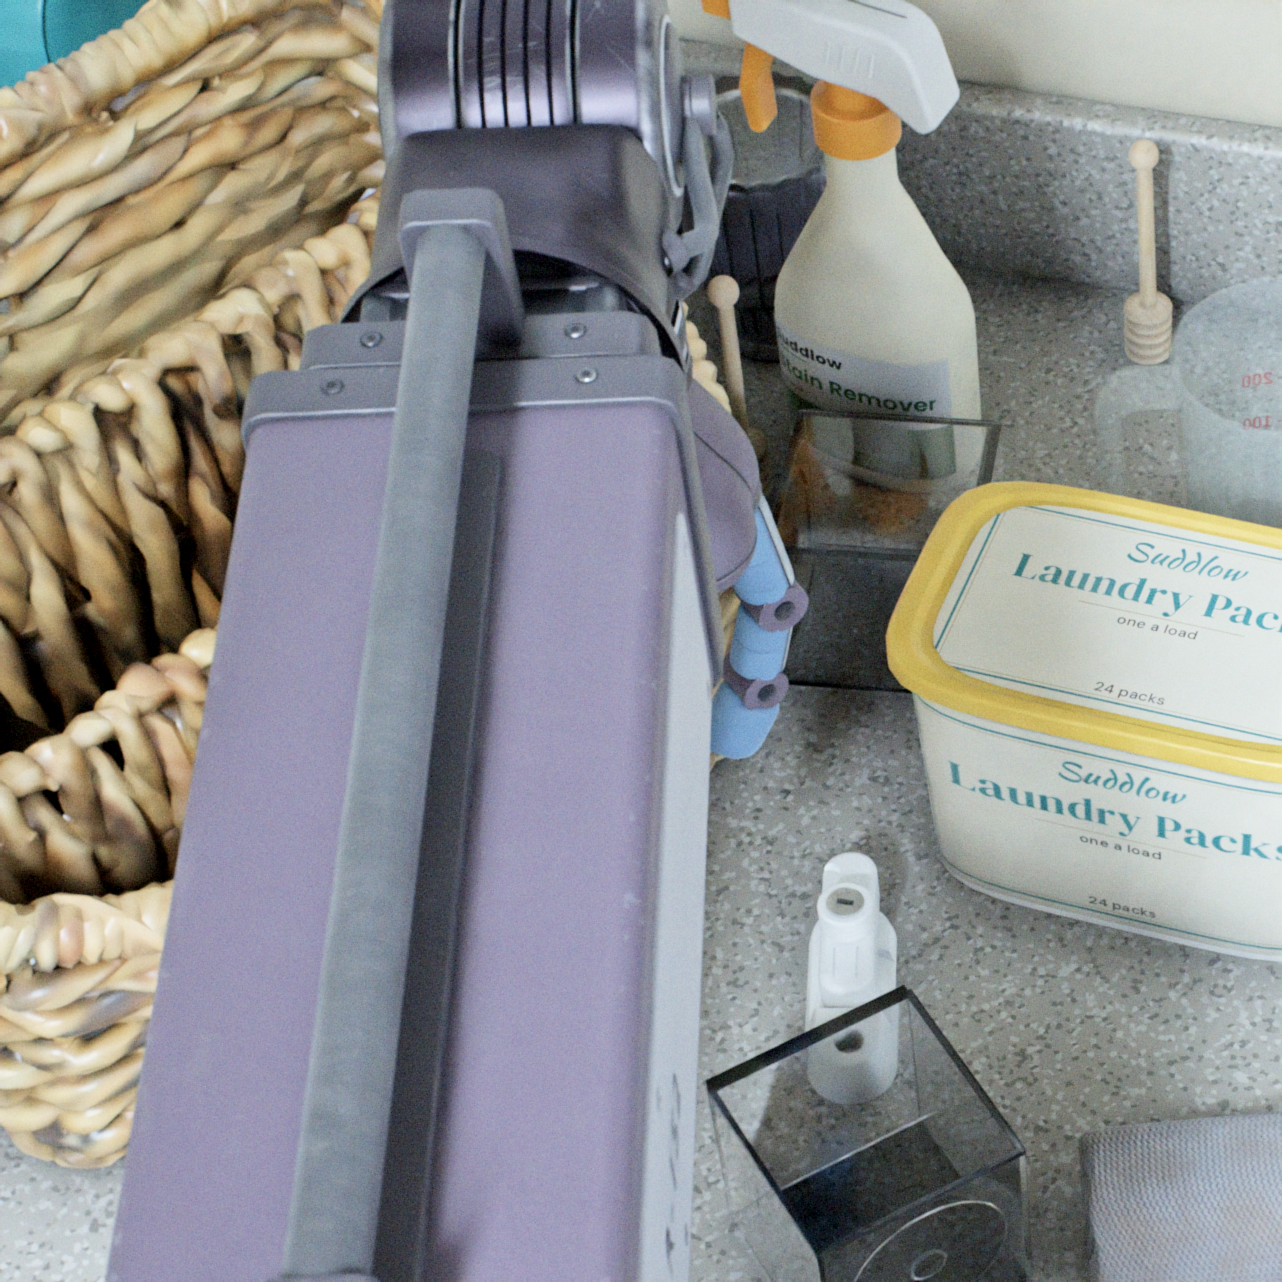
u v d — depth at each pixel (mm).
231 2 1160
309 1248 548
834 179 1263
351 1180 558
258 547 695
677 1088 660
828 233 1280
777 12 1215
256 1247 583
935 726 1162
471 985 620
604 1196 589
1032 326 1430
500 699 666
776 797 1260
